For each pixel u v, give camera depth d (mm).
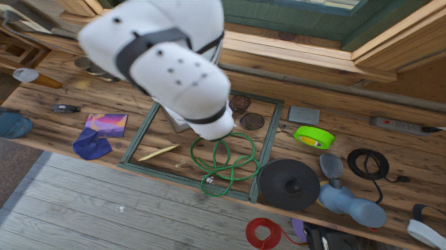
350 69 352
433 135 565
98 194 1305
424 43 262
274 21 366
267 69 466
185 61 114
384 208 490
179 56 114
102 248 1183
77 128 586
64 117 601
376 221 359
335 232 910
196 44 163
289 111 585
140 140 562
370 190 507
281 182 473
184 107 126
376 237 466
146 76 113
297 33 383
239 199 493
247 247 1177
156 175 519
